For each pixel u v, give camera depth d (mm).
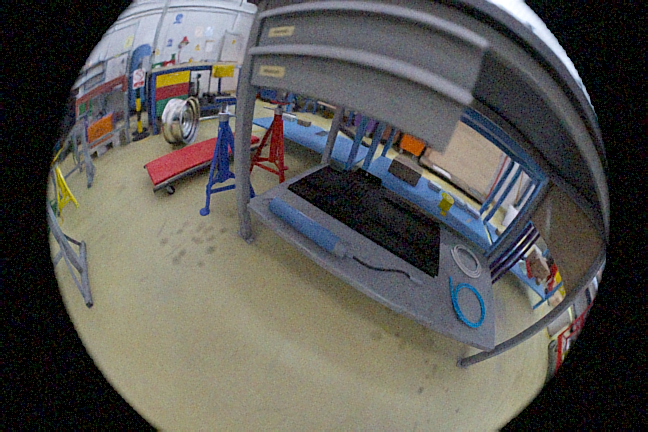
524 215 519
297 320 515
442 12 101
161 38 1155
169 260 496
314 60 246
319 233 521
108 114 639
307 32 219
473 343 336
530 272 732
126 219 496
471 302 476
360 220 646
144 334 232
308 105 3511
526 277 701
